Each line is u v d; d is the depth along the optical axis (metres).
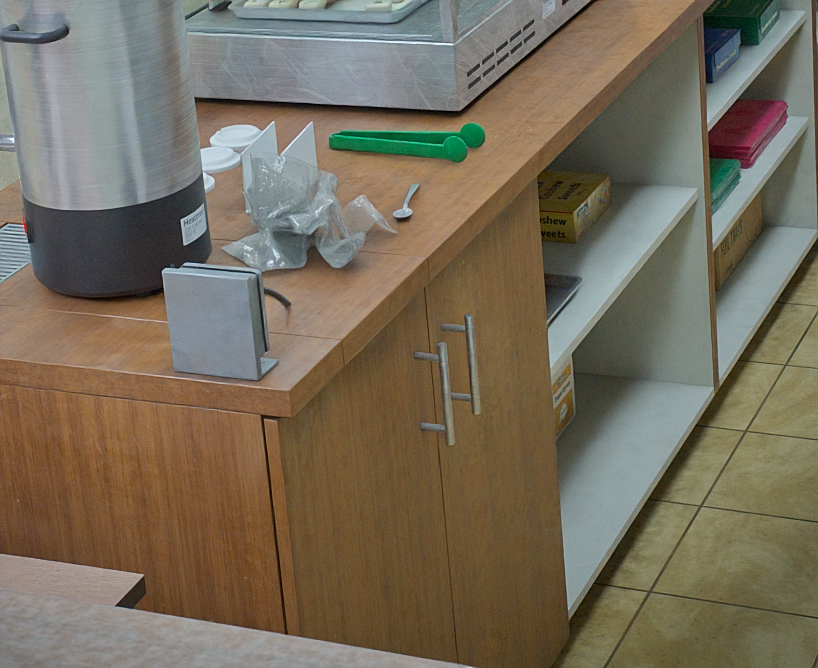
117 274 2.722
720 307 4.545
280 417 2.487
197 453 2.540
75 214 2.703
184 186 2.742
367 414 2.702
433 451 2.899
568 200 3.908
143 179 2.696
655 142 4.084
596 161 4.147
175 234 2.740
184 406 2.527
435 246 2.830
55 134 2.675
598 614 3.653
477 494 3.051
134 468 2.587
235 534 2.555
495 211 3.005
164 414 2.543
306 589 2.570
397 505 2.800
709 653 3.517
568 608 3.493
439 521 2.930
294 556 2.537
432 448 2.896
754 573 3.733
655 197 4.050
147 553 2.620
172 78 2.700
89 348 2.621
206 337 2.498
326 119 3.372
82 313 2.727
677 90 4.032
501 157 3.132
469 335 2.888
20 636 1.395
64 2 2.615
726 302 4.566
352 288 2.721
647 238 3.862
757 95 4.861
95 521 2.638
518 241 3.148
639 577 3.752
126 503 2.609
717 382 4.215
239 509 2.541
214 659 1.348
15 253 2.954
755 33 4.541
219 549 2.572
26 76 2.670
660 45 3.646
